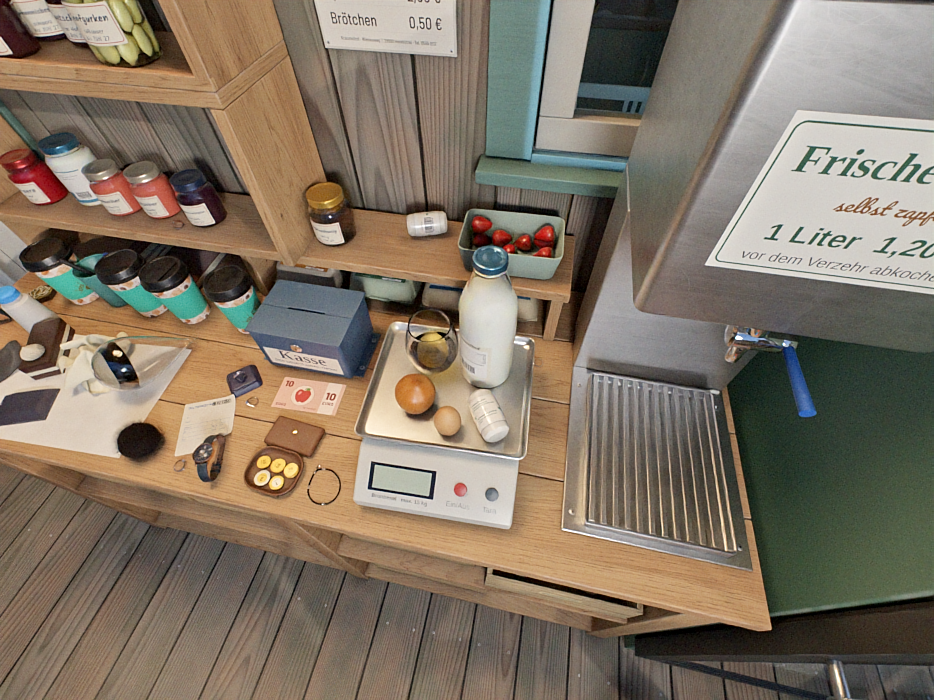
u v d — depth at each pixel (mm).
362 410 674
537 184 728
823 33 234
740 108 271
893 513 483
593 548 640
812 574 587
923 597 440
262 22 615
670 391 787
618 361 787
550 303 797
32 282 1000
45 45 663
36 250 868
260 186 669
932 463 449
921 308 358
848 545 536
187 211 839
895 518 480
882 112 256
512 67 633
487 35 622
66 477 1137
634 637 1202
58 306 953
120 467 725
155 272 825
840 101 256
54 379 834
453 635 1317
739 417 840
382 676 1258
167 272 828
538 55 614
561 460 723
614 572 620
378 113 749
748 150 289
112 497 1150
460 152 776
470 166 794
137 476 715
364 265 801
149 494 1153
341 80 717
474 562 643
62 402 803
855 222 312
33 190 895
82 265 899
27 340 842
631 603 909
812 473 619
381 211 922
